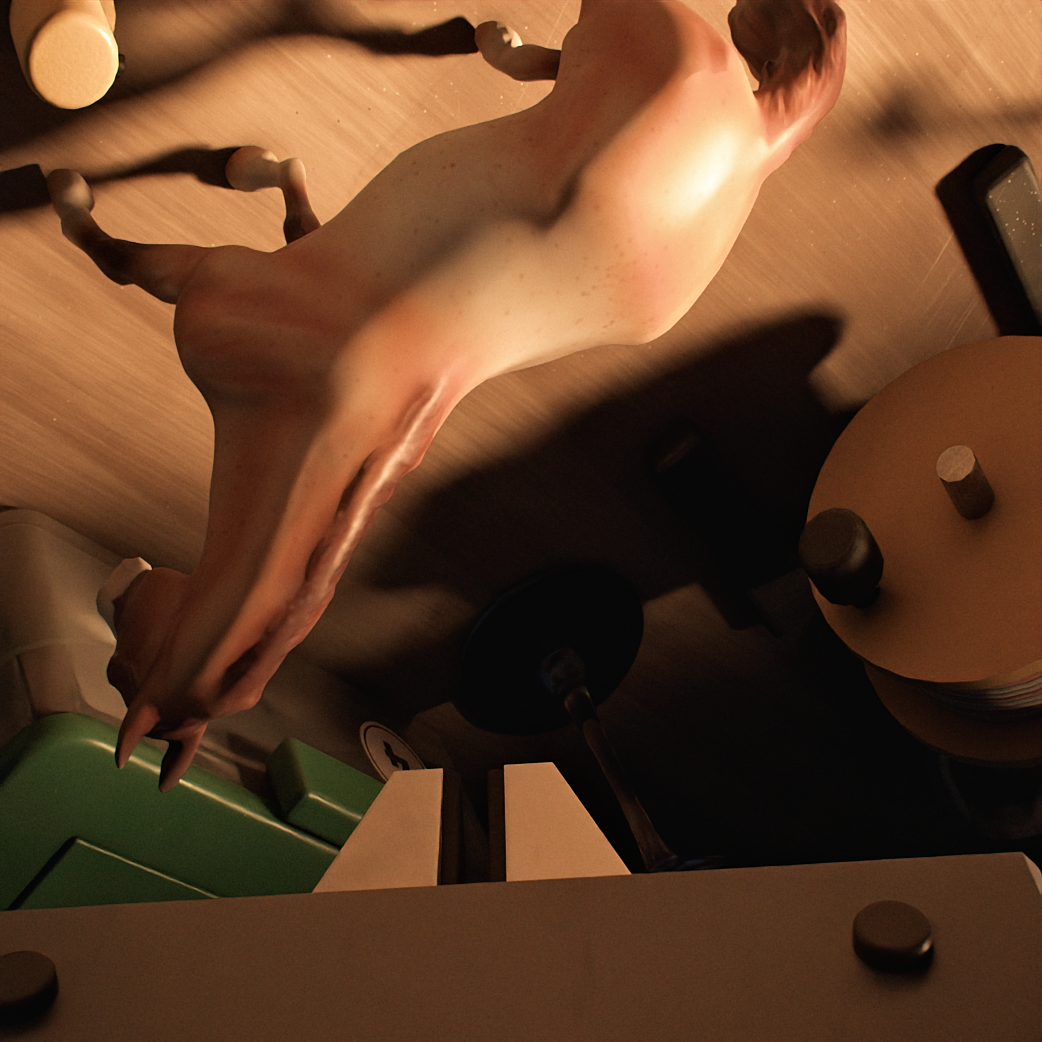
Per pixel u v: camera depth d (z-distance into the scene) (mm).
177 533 517
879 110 527
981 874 137
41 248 449
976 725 543
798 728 685
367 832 186
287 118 455
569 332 369
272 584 348
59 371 472
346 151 467
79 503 498
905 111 531
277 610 348
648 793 672
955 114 539
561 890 138
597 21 378
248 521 353
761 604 616
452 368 362
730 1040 123
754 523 591
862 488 551
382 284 359
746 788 694
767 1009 126
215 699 349
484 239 356
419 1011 127
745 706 665
